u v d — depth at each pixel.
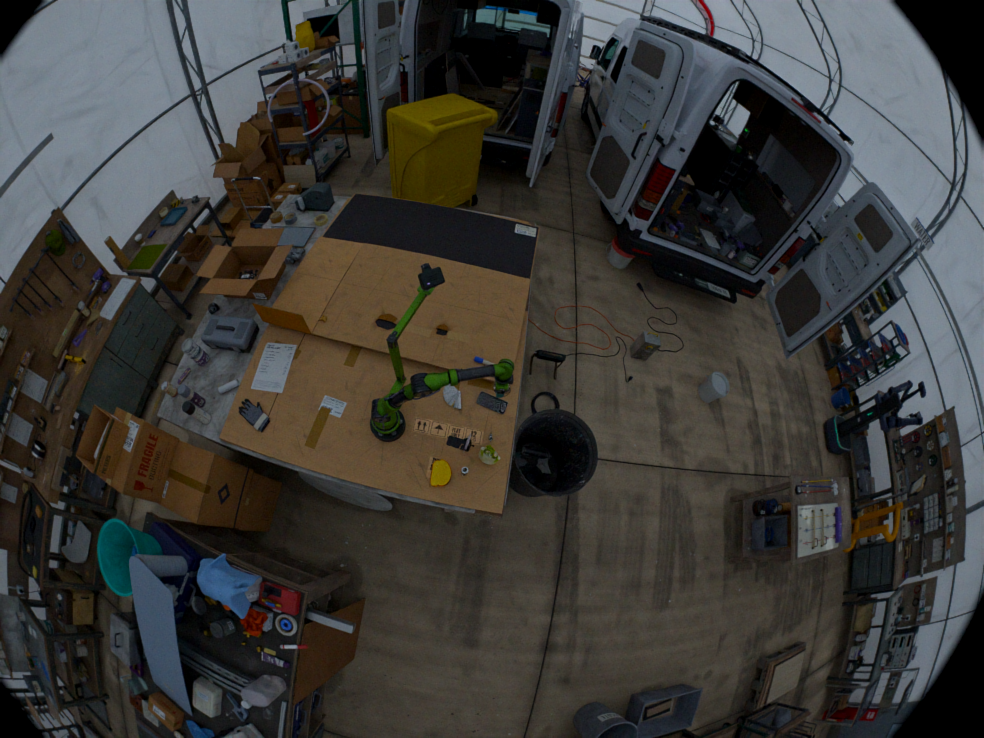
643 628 1.873
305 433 1.531
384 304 1.848
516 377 1.761
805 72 2.769
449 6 3.040
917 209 1.310
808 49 2.169
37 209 0.943
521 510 2.290
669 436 2.627
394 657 1.727
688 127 1.850
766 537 2.006
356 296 1.862
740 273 2.976
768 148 2.524
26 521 0.801
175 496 1.281
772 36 3.059
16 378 0.906
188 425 1.485
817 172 1.735
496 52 4.051
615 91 2.296
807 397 2.975
